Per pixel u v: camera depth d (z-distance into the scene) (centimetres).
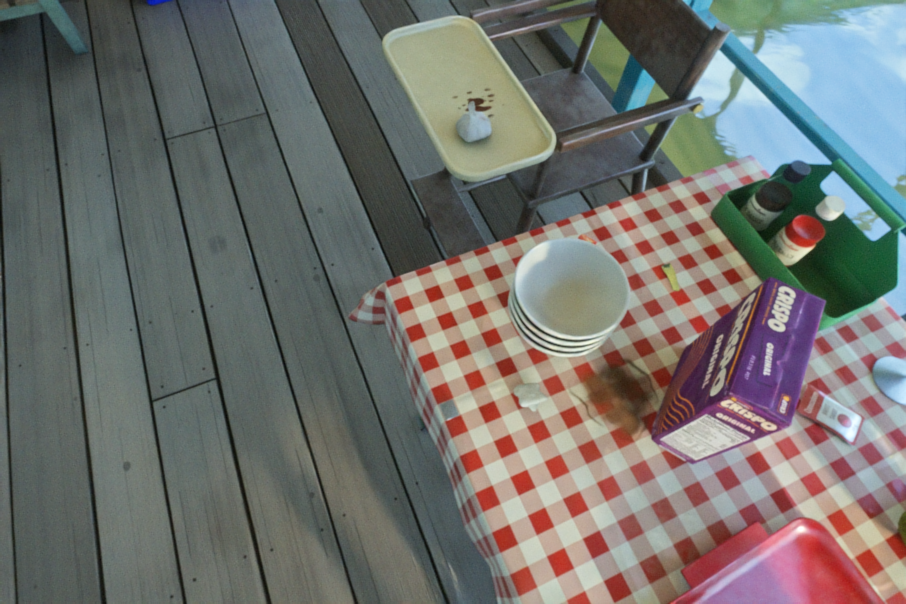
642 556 62.8
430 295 78.7
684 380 66.2
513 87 99.6
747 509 65.7
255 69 208.8
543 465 67.4
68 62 207.8
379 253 169.5
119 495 132.9
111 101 198.2
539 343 72.5
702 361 64.2
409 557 128.2
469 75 101.1
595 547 63.1
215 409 144.0
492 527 63.8
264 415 143.5
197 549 127.7
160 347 151.8
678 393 65.8
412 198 183.7
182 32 218.1
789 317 54.5
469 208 179.4
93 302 158.1
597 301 70.0
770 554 62.8
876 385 73.9
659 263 82.6
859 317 79.2
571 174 112.7
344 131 194.3
